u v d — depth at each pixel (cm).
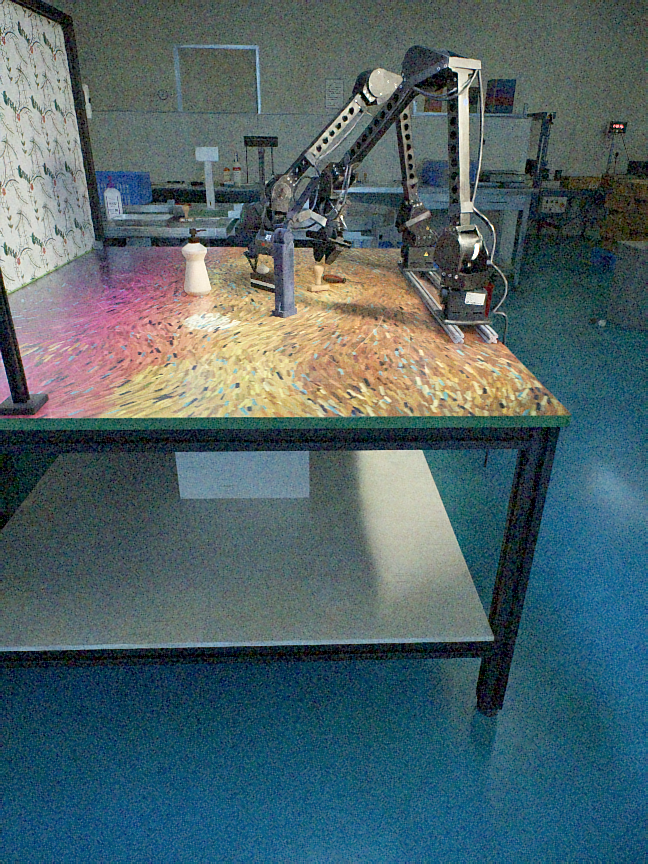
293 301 146.5
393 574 134.1
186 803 110.5
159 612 122.4
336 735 123.6
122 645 114.6
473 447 98.3
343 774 116.0
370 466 178.3
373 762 118.3
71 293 164.5
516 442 98.2
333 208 157.3
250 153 496.9
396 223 187.9
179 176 501.8
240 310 150.6
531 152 756.8
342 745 121.5
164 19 674.8
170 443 95.7
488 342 128.4
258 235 158.7
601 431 255.6
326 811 109.6
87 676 136.2
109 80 698.2
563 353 349.7
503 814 109.5
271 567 135.7
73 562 136.4
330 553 140.6
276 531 148.2
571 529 190.5
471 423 95.2
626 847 104.6
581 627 152.0
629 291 385.5
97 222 228.4
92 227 228.3
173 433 94.9
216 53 1079.6
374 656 118.6
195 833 105.8
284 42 690.6
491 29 695.6
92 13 668.9
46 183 187.4
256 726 125.2
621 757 120.0
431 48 125.0
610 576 170.1
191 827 106.7
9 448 94.9
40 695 131.5
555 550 180.6
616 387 302.0
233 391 102.4
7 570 133.6
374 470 176.2
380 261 214.0
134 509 156.1
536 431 97.4
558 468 226.1
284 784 114.0
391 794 112.6
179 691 132.9
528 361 336.1
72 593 127.2
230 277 186.1
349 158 151.9
